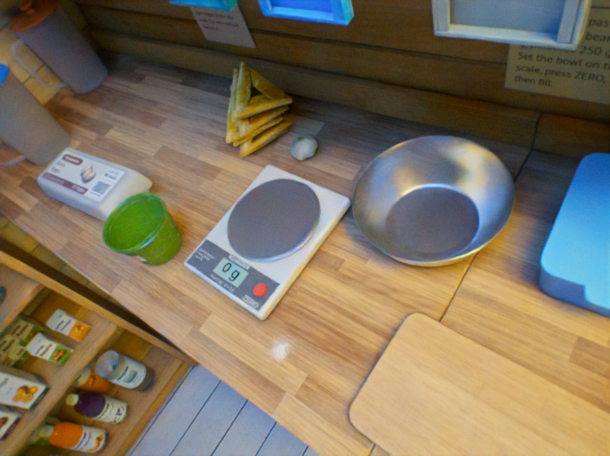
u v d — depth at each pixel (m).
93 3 1.106
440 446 0.466
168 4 0.918
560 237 0.492
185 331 0.660
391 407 0.501
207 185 0.819
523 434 0.450
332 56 0.761
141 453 1.519
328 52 0.758
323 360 0.572
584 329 0.500
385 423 0.494
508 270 0.562
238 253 0.671
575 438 0.436
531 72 0.568
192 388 1.592
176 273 0.726
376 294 0.599
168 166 0.884
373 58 0.709
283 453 1.379
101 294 1.558
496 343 0.520
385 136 0.750
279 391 0.567
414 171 0.657
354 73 0.764
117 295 0.739
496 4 0.264
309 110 0.846
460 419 0.474
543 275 0.501
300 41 0.776
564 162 0.621
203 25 0.902
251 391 0.579
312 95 0.852
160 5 0.939
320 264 0.652
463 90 0.658
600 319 0.501
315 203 0.677
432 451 0.466
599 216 0.492
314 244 0.647
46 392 1.183
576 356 0.488
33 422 1.151
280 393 0.565
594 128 0.567
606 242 0.474
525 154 0.647
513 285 0.550
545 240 0.569
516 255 0.570
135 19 1.050
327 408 0.538
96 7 1.119
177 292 0.704
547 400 0.459
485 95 0.643
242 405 1.502
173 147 0.913
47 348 1.164
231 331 0.636
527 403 0.463
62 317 1.172
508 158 0.652
